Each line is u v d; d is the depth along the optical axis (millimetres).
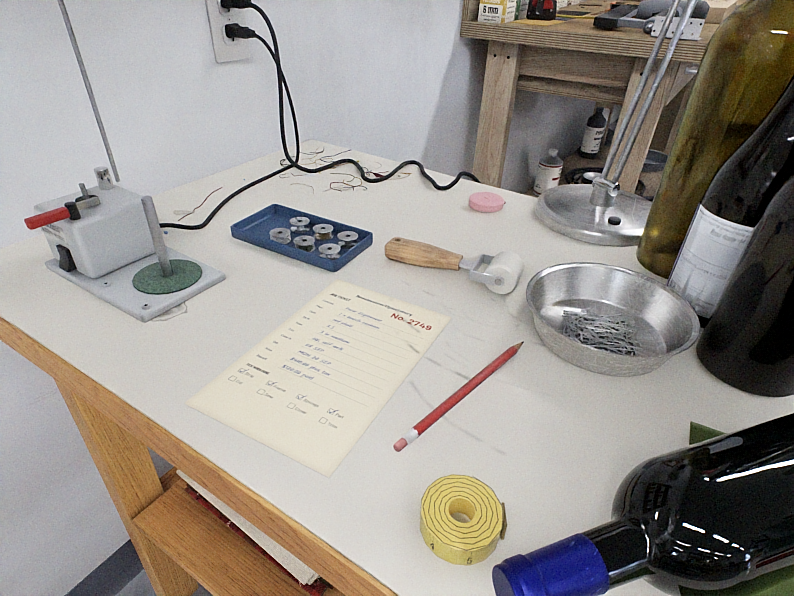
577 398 424
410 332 488
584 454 377
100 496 901
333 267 569
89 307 507
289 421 393
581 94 1418
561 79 1393
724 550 255
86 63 651
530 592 246
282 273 570
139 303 498
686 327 459
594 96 1402
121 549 984
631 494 286
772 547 259
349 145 1149
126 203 532
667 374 452
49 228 522
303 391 420
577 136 2835
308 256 579
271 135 944
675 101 2557
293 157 877
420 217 699
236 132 876
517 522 331
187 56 758
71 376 445
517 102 1914
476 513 318
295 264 587
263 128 923
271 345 467
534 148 2273
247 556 753
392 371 443
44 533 835
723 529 257
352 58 1060
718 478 273
